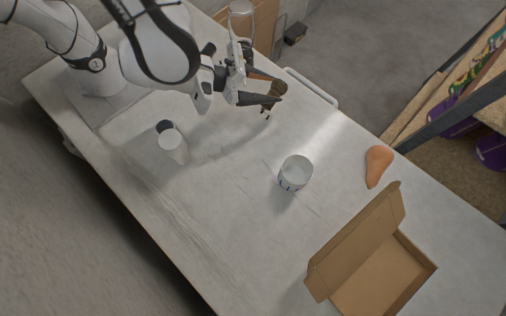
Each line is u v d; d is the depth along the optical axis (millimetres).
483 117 561
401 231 554
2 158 514
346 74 1838
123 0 291
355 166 655
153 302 552
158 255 841
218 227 603
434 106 1007
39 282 337
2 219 374
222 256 578
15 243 357
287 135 692
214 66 513
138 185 646
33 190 514
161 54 340
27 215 431
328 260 469
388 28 2001
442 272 557
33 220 434
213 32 843
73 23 545
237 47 497
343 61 1884
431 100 1018
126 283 522
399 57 1888
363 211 469
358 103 1742
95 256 507
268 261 572
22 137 690
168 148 545
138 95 736
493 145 854
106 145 691
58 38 548
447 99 890
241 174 652
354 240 490
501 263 562
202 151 679
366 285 549
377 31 1991
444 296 540
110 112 716
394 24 2016
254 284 555
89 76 667
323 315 531
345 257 492
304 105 728
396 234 573
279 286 553
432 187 630
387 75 1828
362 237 500
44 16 491
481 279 551
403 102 1739
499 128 552
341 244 474
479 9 2062
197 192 636
